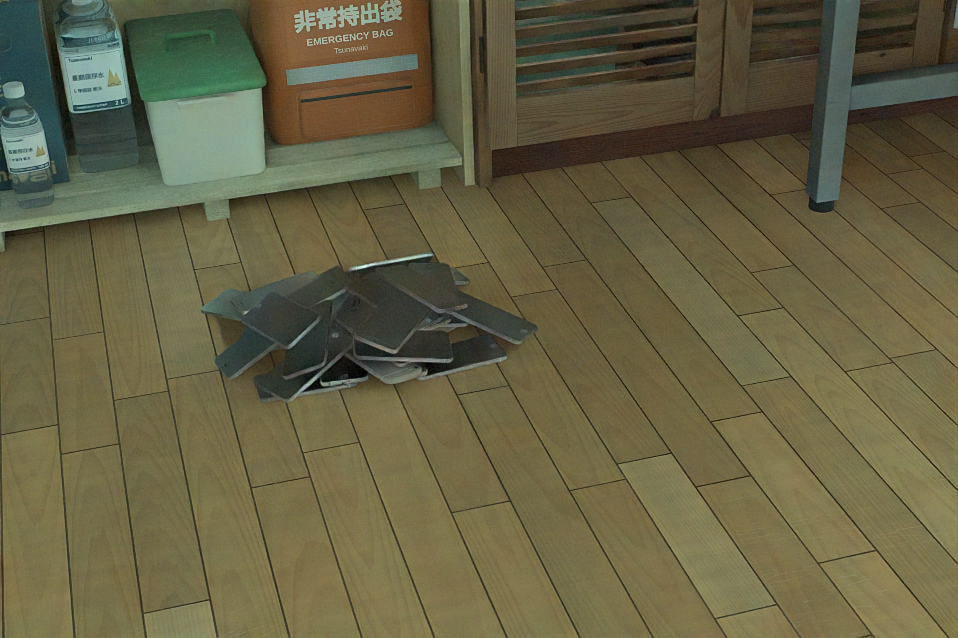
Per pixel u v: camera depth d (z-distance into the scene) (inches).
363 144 102.41
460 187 100.76
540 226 95.38
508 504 70.21
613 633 62.37
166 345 83.68
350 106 101.33
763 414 76.20
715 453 73.36
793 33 100.64
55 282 90.47
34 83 94.29
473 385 79.26
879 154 103.72
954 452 72.92
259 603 64.57
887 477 71.30
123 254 93.45
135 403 78.58
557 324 84.60
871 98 92.66
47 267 92.20
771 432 74.79
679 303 86.34
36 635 63.16
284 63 99.36
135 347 83.56
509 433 75.30
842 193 98.47
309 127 101.21
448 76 100.29
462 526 68.85
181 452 74.63
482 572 65.98
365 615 63.72
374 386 79.43
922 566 65.58
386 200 99.28
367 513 69.87
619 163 103.50
